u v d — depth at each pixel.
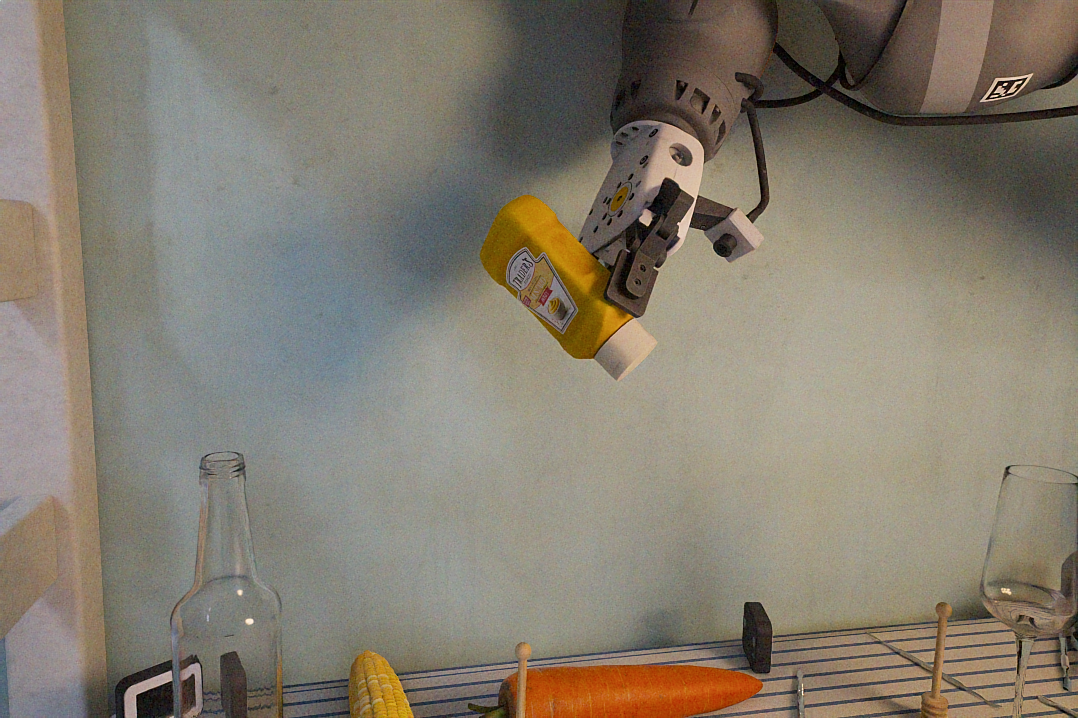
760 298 0.850
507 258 0.571
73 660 0.685
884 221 0.869
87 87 0.680
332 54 0.719
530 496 0.825
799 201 0.843
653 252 0.543
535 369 0.805
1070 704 0.715
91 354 0.711
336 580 0.792
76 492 0.670
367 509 0.788
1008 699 0.719
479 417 0.800
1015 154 0.893
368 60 0.726
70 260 0.661
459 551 0.816
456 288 0.775
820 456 0.895
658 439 0.848
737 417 0.865
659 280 0.821
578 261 0.552
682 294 0.829
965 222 0.892
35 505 0.632
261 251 0.730
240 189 0.718
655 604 0.876
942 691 0.728
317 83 0.719
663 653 0.781
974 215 0.893
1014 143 0.890
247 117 0.711
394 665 0.819
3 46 0.607
